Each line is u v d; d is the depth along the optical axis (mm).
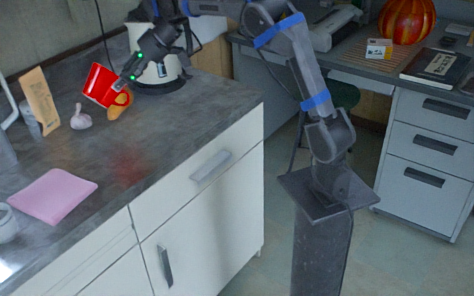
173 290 1446
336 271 1151
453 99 1555
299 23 850
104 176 1114
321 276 1147
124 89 1303
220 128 1294
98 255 1087
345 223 1030
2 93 1259
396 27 1754
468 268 1892
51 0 1307
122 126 1277
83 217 1010
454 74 1601
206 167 1294
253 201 1666
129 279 1228
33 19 1287
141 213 1157
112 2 1476
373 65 1713
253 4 835
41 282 972
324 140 896
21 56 1301
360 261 1938
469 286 1826
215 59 2026
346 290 1831
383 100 2487
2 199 1064
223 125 1301
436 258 1937
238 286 1863
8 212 923
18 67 1307
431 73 1612
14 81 1305
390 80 1650
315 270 1133
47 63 1367
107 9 1471
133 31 1297
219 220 1511
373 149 2520
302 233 1072
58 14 1342
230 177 1457
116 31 1525
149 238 1228
